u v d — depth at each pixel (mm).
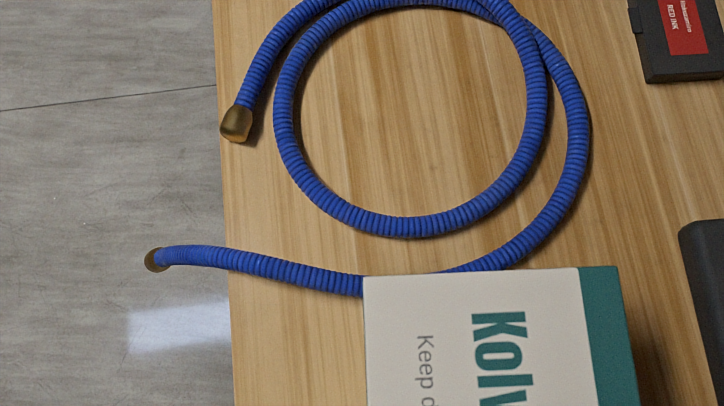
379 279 316
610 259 430
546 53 466
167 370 1262
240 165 455
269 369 409
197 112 1446
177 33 1514
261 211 444
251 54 485
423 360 303
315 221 441
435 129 463
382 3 483
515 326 308
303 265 406
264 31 491
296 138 462
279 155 457
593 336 306
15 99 1462
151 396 1247
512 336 306
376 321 309
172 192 1384
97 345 1280
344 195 447
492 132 461
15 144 1425
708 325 389
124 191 1386
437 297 313
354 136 462
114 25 1523
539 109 447
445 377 301
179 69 1482
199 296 1309
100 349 1277
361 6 480
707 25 468
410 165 454
